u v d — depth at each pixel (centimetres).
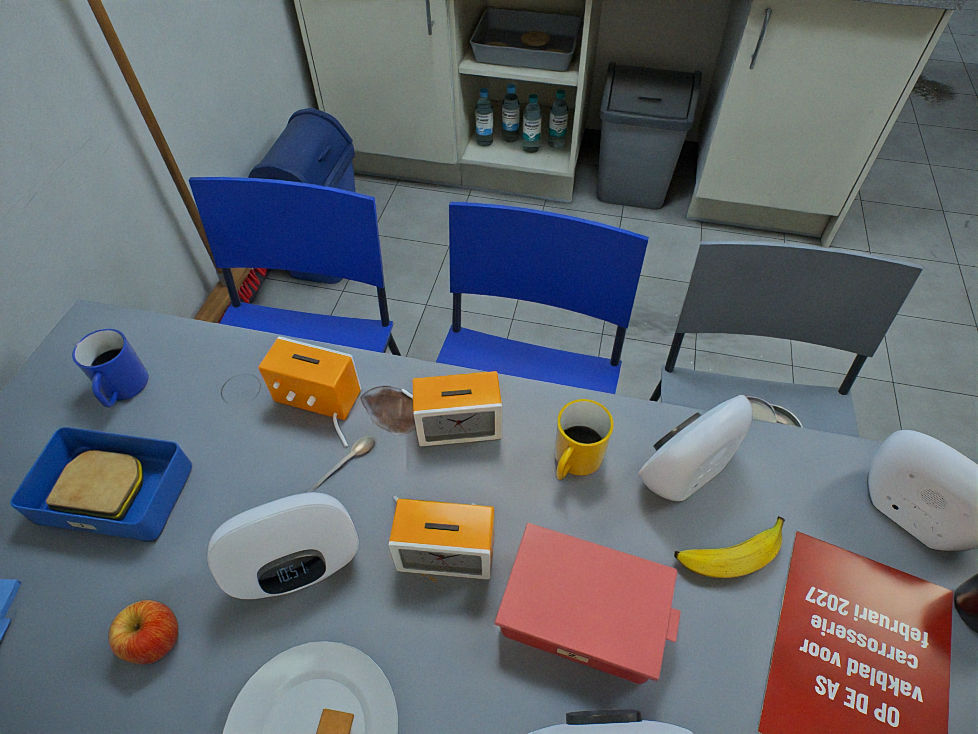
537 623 82.3
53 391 112.4
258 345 118.4
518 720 81.6
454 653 86.4
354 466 103.3
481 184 260.0
